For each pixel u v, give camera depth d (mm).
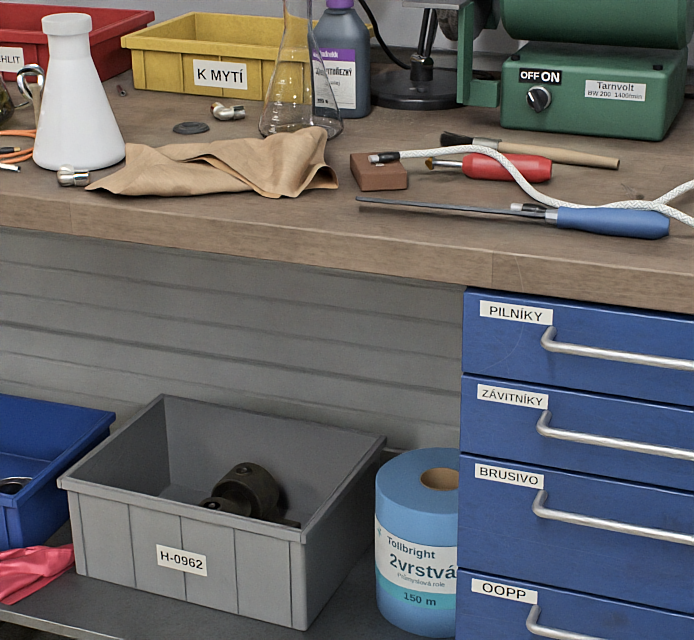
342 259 1290
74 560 1995
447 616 1811
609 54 1607
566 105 1570
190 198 1381
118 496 1873
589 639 1314
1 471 2258
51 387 2473
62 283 2368
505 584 1370
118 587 1948
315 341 2222
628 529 1247
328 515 1833
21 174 1467
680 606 1304
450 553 1767
